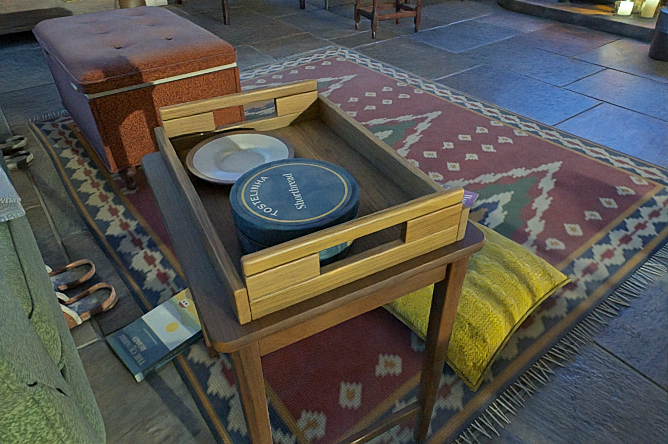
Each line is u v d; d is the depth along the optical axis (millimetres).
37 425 417
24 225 942
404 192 605
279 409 870
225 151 672
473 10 3304
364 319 1043
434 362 671
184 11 3284
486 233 1100
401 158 600
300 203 477
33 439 420
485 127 1812
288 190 497
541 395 901
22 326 413
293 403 880
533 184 1487
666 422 859
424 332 948
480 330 915
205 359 959
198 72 1380
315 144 710
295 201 480
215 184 621
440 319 615
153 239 1268
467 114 1908
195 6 3403
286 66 2372
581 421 859
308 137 729
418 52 2566
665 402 891
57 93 2097
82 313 1034
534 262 1049
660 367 952
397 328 1022
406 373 931
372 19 2705
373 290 483
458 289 590
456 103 1997
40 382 407
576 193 1445
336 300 465
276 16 3183
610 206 1390
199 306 457
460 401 883
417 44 2681
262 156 670
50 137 1745
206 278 489
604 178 1514
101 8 2762
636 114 1915
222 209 575
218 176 607
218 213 569
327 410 868
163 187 628
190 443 826
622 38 2759
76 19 1568
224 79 1436
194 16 3178
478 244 535
